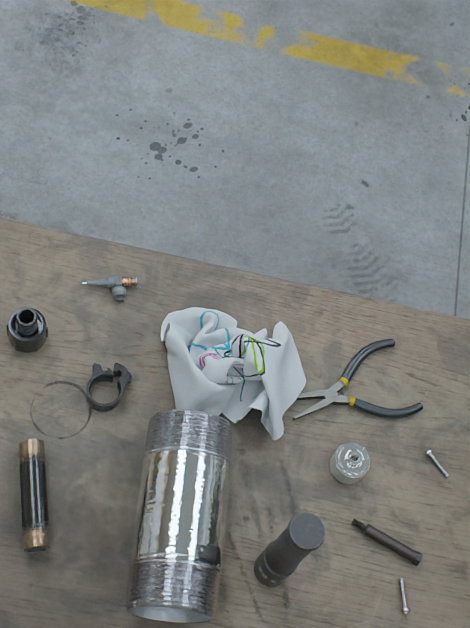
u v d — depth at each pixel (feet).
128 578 2.742
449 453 3.175
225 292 3.271
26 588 2.828
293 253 6.762
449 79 7.528
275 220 6.839
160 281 3.251
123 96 7.033
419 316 3.347
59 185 6.687
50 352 3.101
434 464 3.153
